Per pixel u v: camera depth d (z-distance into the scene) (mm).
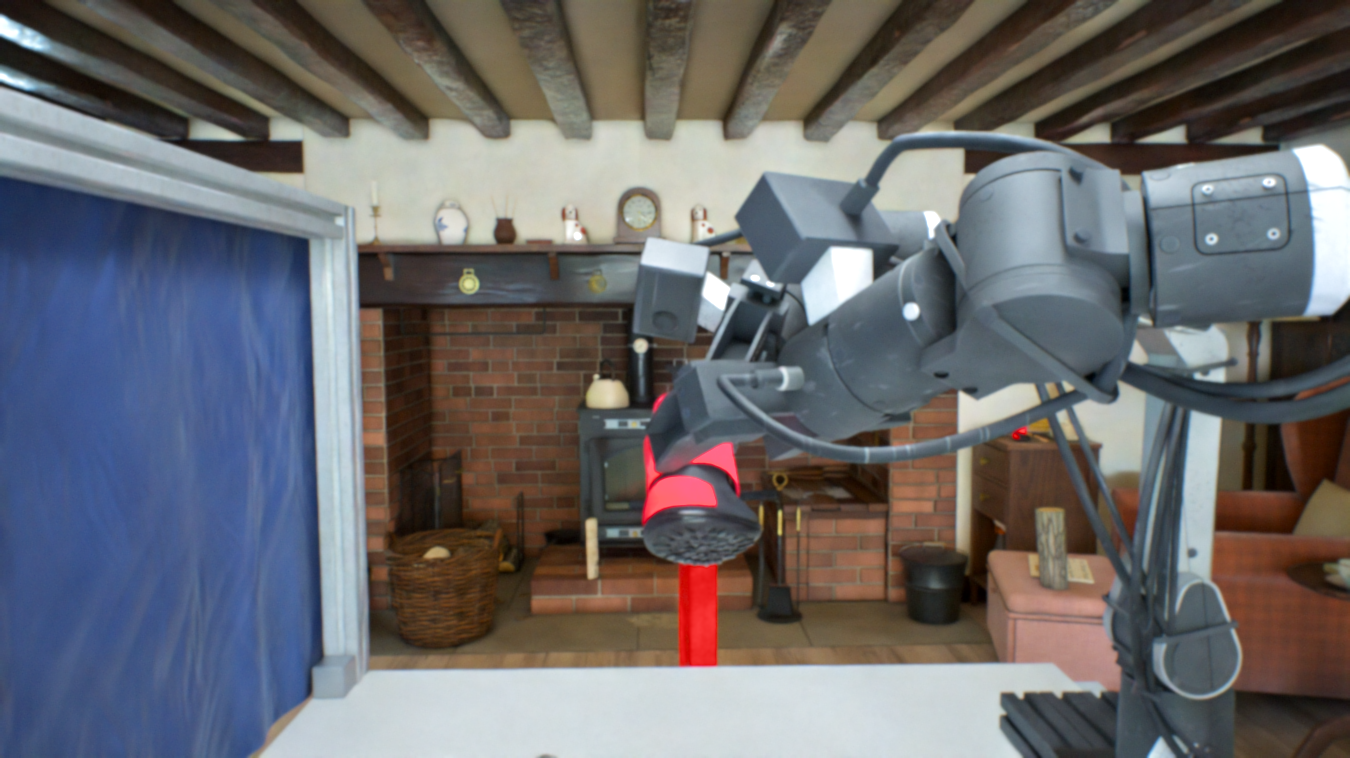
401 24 2330
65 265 618
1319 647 2760
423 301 3876
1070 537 3644
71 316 623
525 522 4835
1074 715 875
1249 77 3065
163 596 727
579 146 3884
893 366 381
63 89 2987
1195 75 2868
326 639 1049
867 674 1076
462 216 3766
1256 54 2630
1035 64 3024
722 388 388
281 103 3194
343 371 1027
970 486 4069
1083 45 2776
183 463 761
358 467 1060
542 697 1016
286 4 2322
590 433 4169
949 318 372
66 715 617
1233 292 306
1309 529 3116
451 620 3558
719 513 504
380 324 3905
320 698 1015
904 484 4061
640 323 650
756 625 3801
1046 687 1037
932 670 1088
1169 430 671
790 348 434
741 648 3556
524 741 912
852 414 413
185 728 759
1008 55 2617
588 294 3907
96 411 647
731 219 3936
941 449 318
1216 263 303
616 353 4789
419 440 4519
